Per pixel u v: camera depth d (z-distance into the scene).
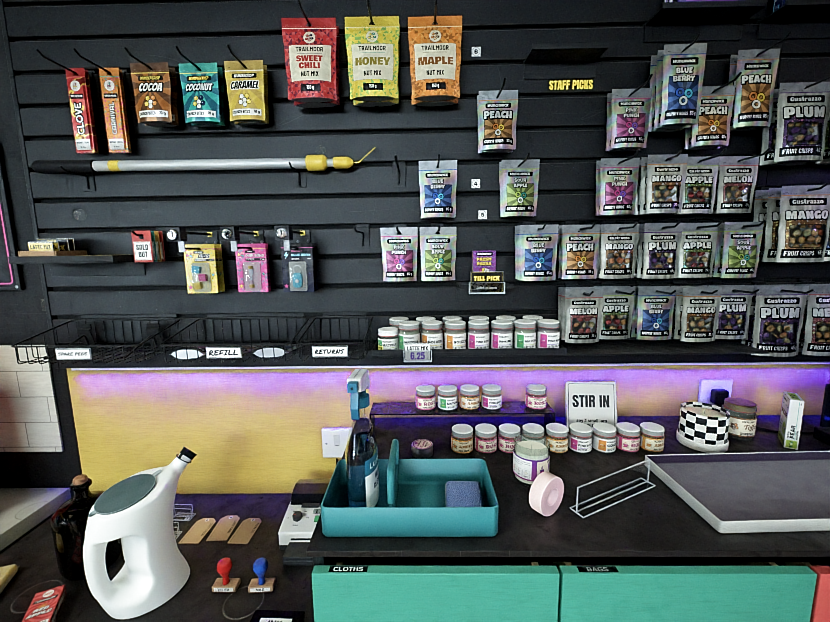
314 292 1.031
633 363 1.047
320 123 0.968
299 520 0.941
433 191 0.926
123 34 0.948
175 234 0.857
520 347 0.932
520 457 0.767
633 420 1.057
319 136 0.972
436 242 0.958
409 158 0.977
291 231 0.871
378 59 0.870
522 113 0.957
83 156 0.988
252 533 0.975
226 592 0.808
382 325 1.041
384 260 0.964
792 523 0.637
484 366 1.056
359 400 0.665
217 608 0.773
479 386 1.082
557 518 0.680
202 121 0.922
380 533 0.636
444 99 0.902
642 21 0.924
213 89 0.915
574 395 0.985
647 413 1.086
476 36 0.933
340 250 1.013
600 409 0.979
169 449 1.125
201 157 0.984
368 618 0.634
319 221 1.003
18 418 1.110
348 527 0.636
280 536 0.916
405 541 0.631
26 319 1.075
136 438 1.122
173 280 1.032
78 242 1.021
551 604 0.625
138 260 0.952
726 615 0.623
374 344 1.050
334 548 0.619
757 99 0.889
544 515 0.675
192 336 1.054
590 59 0.923
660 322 0.961
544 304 1.026
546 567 0.629
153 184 0.996
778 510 0.686
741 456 0.843
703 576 0.613
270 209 1.001
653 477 0.796
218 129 0.974
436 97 0.890
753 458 0.844
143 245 0.946
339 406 1.098
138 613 0.755
